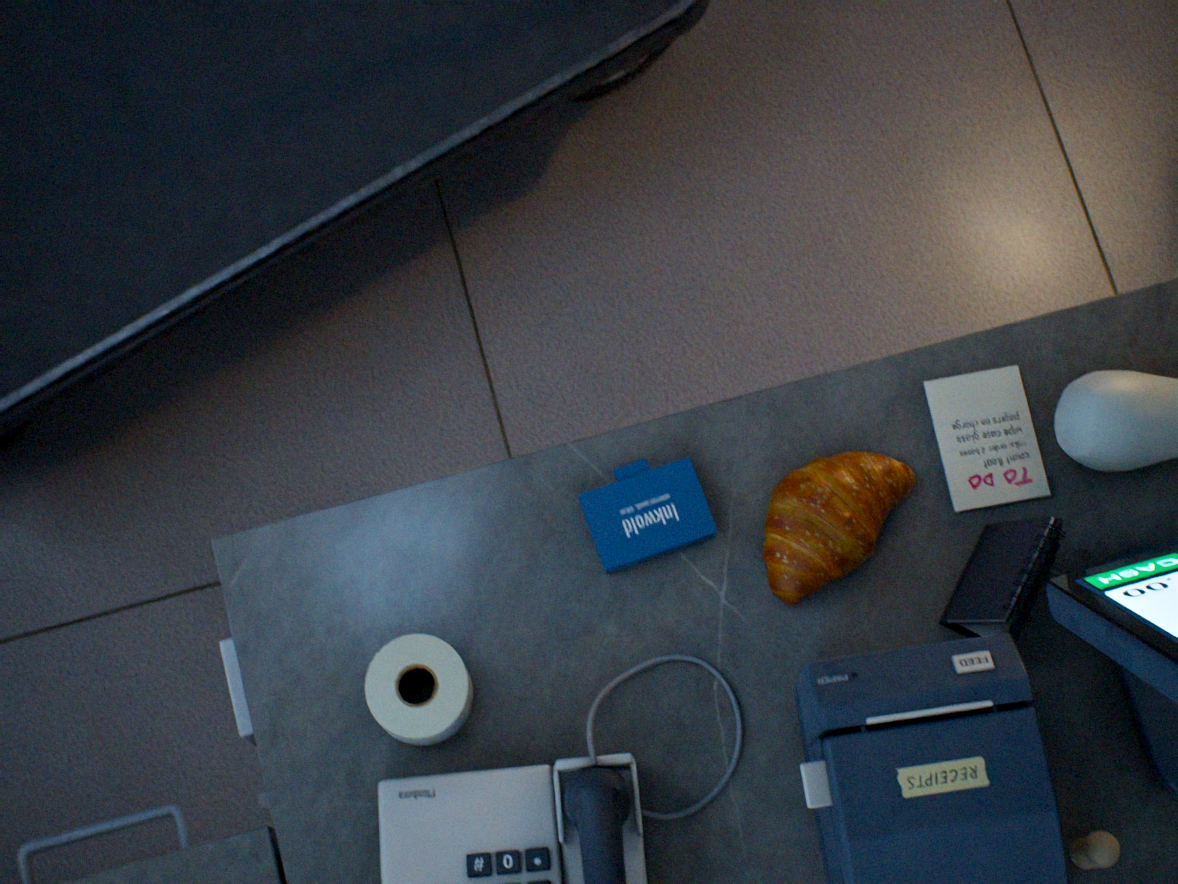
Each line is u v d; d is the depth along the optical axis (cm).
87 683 236.4
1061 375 149.9
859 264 249.4
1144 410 141.1
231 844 141.3
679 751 142.5
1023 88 255.8
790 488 143.4
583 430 244.0
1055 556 144.9
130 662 237.0
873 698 129.2
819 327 247.1
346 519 147.9
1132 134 253.6
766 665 144.1
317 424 244.9
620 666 144.3
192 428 245.1
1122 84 255.6
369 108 225.0
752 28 259.0
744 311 248.0
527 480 148.4
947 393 149.2
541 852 136.9
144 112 225.5
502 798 139.2
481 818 138.6
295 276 250.5
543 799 139.1
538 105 225.9
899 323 247.1
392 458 243.5
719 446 148.9
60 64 227.4
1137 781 141.2
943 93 255.8
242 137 224.3
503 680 144.2
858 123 254.9
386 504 148.1
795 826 140.8
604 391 245.4
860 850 126.1
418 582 146.4
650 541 145.5
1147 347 150.4
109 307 218.9
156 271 220.0
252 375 246.9
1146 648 111.5
